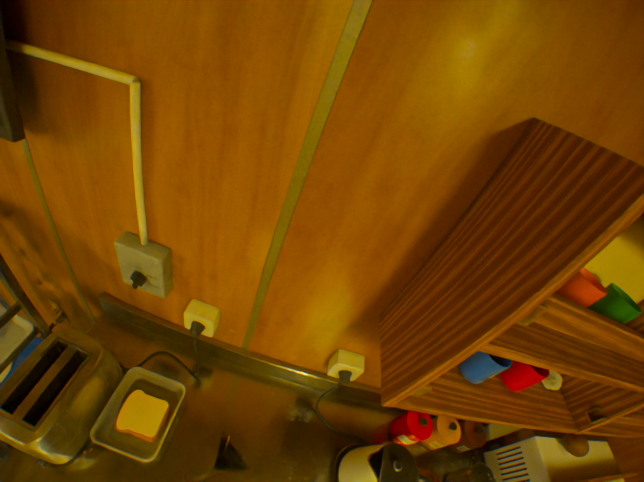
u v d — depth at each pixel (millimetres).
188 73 325
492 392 496
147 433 530
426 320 397
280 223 459
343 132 356
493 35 258
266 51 302
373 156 371
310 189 415
